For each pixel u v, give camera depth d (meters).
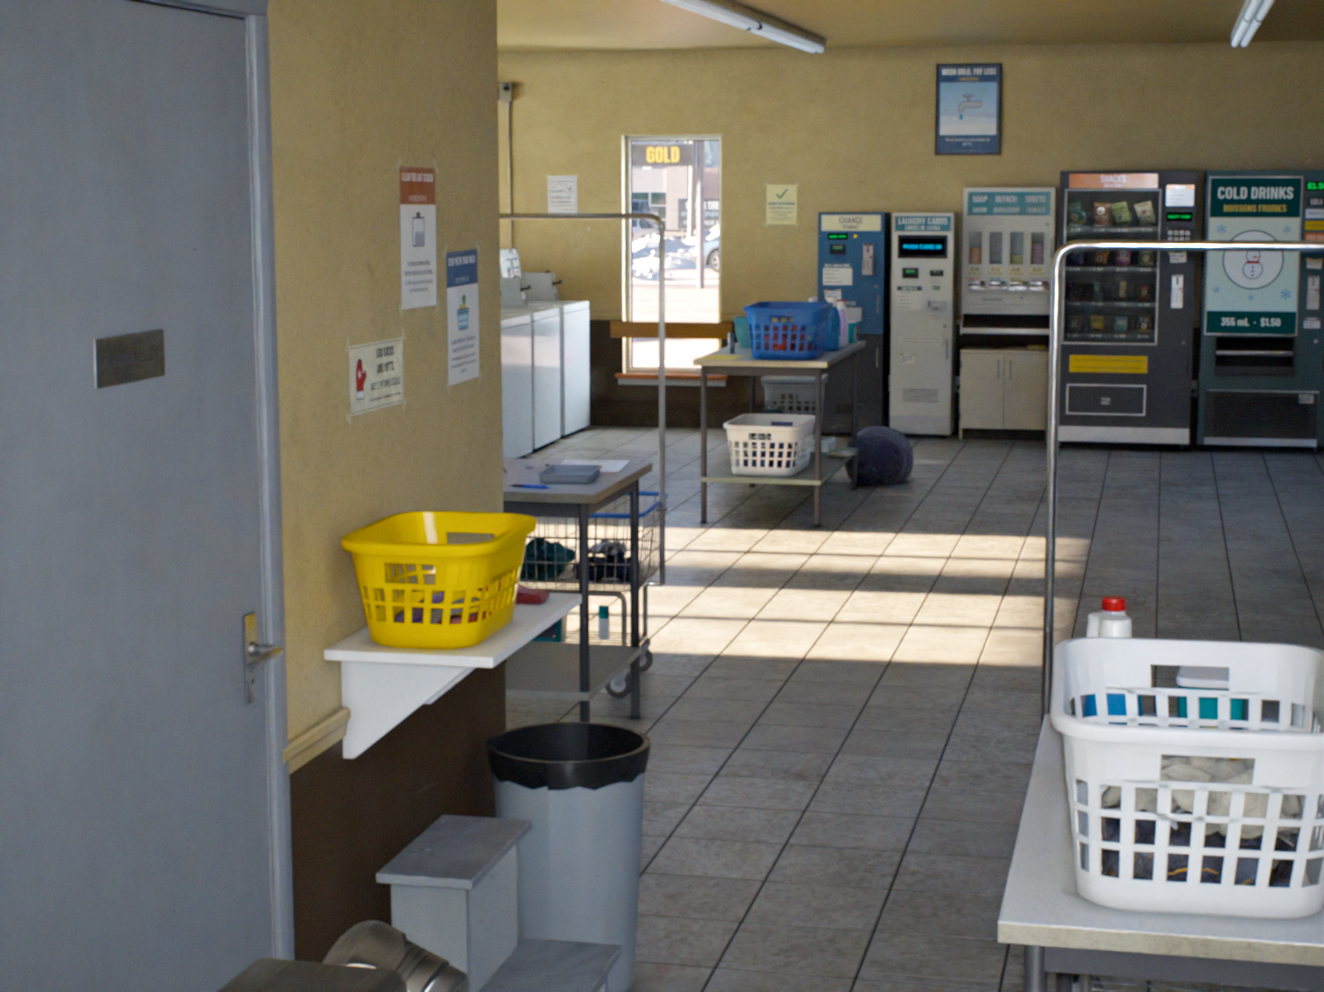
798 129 15.523
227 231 3.539
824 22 12.841
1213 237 14.259
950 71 15.231
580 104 15.839
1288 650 3.445
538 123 15.926
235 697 3.626
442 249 4.590
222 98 3.505
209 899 3.549
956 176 15.330
